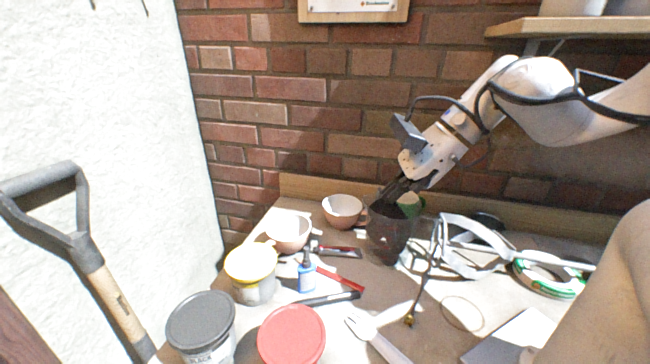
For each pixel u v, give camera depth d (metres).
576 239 0.684
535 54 0.562
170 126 0.764
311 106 0.746
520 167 0.677
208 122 0.857
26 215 0.446
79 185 0.526
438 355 0.421
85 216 0.531
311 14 0.628
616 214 0.672
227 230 1.063
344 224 0.675
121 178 0.638
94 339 0.625
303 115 0.762
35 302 0.504
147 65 0.666
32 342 0.502
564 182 0.670
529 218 0.690
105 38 0.563
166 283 0.824
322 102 0.733
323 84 0.708
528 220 0.693
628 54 0.531
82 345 0.600
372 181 0.805
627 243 0.257
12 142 0.443
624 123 0.320
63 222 0.531
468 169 0.716
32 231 0.485
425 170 0.448
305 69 0.705
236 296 0.497
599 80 0.559
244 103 0.792
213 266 1.068
